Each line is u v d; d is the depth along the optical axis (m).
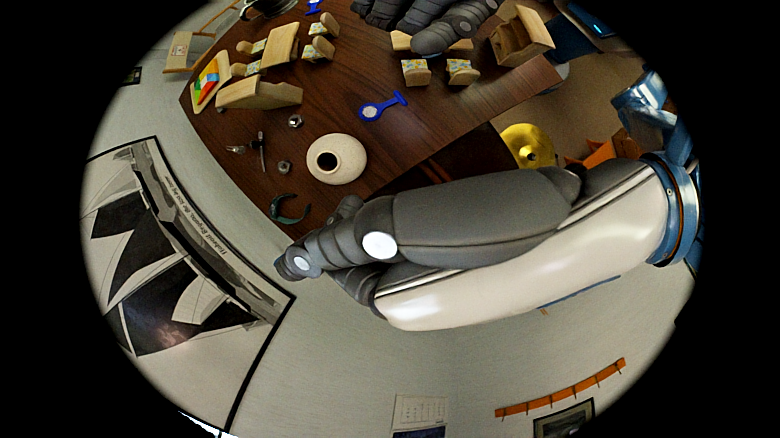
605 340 0.326
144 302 0.120
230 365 0.204
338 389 0.351
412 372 0.598
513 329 0.836
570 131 0.909
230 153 0.375
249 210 0.590
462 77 0.225
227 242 0.434
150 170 0.252
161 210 0.273
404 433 0.258
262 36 0.201
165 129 0.321
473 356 0.833
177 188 0.346
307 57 0.228
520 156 0.676
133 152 0.176
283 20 0.178
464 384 0.665
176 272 0.250
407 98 0.300
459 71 0.204
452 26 0.061
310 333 0.468
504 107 0.283
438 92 0.287
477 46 0.218
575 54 0.308
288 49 0.201
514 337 0.782
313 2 0.145
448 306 0.056
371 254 0.072
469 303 0.052
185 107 0.290
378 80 0.284
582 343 0.430
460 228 0.053
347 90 0.298
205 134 0.346
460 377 0.730
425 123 0.321
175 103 0.362
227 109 0.312
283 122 0.335
